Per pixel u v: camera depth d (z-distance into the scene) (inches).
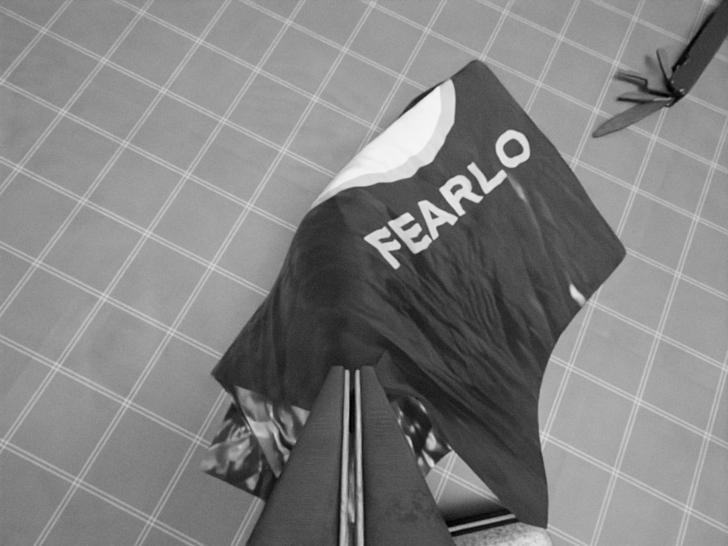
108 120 11.50
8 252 10.52
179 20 12.37
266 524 2.83
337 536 2.85
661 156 12.53
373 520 2.89
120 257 10.70
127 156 11.31
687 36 13.59
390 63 12.58
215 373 8.90
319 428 3.61
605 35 13.38
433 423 4.01
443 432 3.99
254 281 10.81
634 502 10.29
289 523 2.83
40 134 11.27
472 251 8.51
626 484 10.37
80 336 10.20
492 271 8.55
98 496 9.47
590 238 9.54
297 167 11.61
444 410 4.31
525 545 8.36
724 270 11.85
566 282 9.13
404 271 6.91
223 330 10.48
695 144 12.71
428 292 7.06
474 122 9.36
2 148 11.11
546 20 13.34
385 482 3.14
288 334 6.33
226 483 9.71
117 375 10.06
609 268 9.44
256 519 9.59
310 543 2.72
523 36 13.15
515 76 12.80
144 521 9.43
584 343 11.08
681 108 12.96
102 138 11.37
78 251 10.65
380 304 5.74
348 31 12.72
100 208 10.94
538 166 9.67
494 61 12.86
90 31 12.07
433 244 7.97
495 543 8.41
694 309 11.52
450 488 10.04
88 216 10.87
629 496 10.31
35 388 9.87
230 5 12.61
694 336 11.35
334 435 3.55
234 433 9.88
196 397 10.08
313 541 2.73
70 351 10.11
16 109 11.38
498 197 9.19
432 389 4.68
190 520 9.49
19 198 10.84
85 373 10.02
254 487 9.66
